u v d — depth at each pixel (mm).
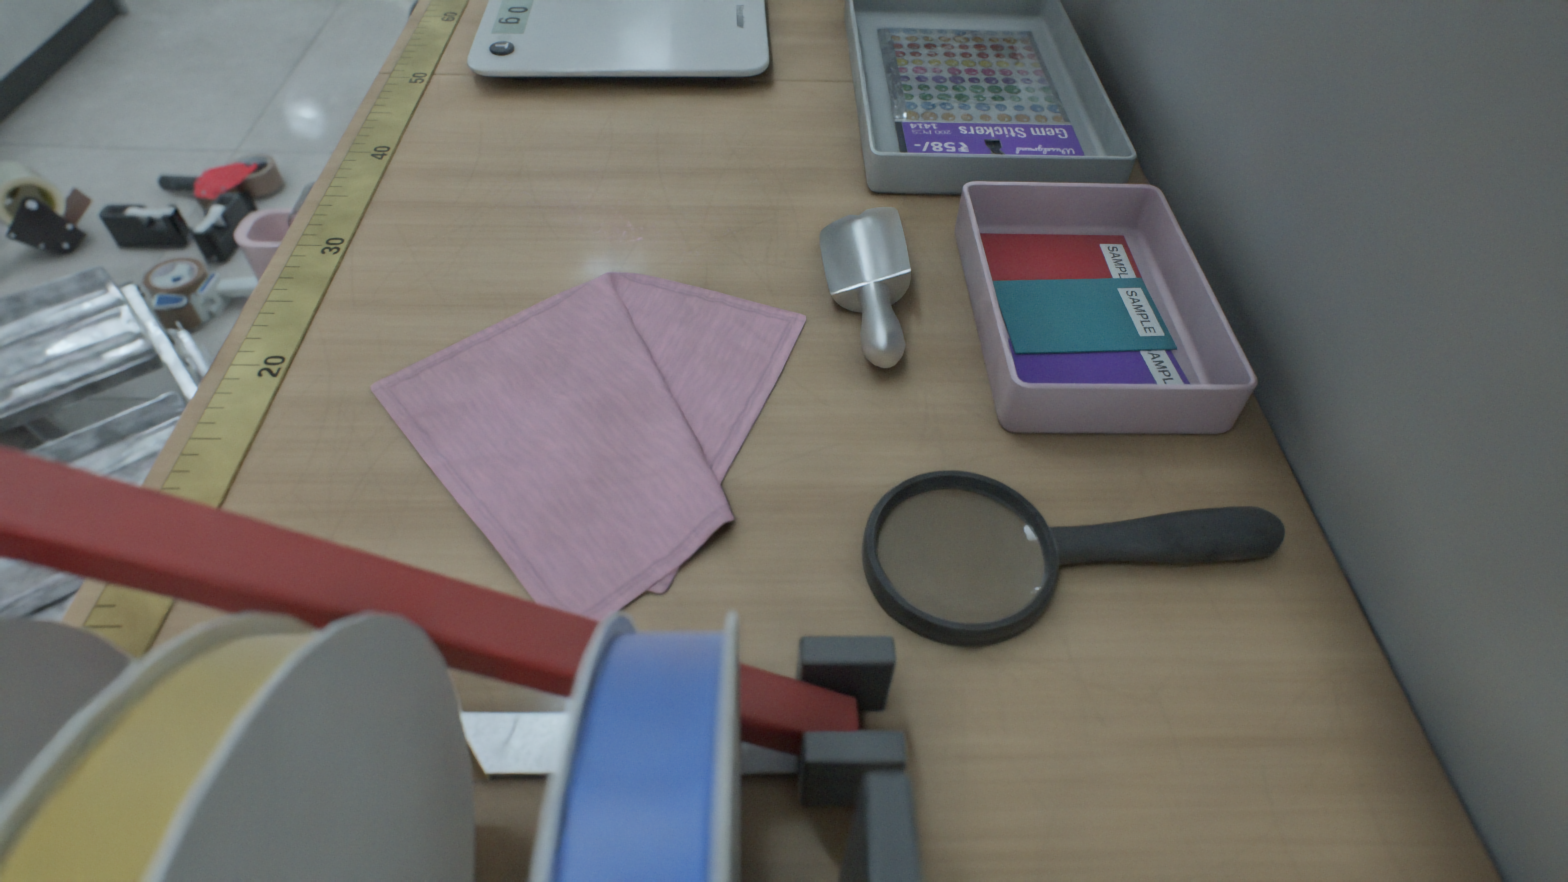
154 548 230
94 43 2436
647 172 594
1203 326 482
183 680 177
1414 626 366
